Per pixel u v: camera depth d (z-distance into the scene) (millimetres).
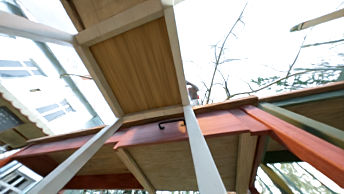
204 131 281
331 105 380
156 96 336
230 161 328
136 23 229
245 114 310
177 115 409
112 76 318
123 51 278
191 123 206
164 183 457
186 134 291
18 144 3078
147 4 201
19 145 3108
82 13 1370
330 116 401
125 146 331
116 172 715
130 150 362
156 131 354
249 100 343
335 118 403
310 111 400
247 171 319
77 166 196
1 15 142
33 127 2805
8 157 550
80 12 1373
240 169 318
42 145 587
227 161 330
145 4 202
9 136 2898
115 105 345
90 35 241
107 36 252
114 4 1257
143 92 334
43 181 160
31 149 578
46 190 150
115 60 293
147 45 264
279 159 479
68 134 558
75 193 1643
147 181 451
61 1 1291
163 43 258
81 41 250
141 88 327
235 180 379
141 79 312
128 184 619
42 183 156
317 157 158
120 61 292
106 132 282
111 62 297
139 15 211
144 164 398
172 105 341
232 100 359
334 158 145
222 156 321
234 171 352
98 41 265
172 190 483
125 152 353
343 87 346
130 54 280
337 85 345
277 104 370
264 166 463
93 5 1301
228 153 311
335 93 335
